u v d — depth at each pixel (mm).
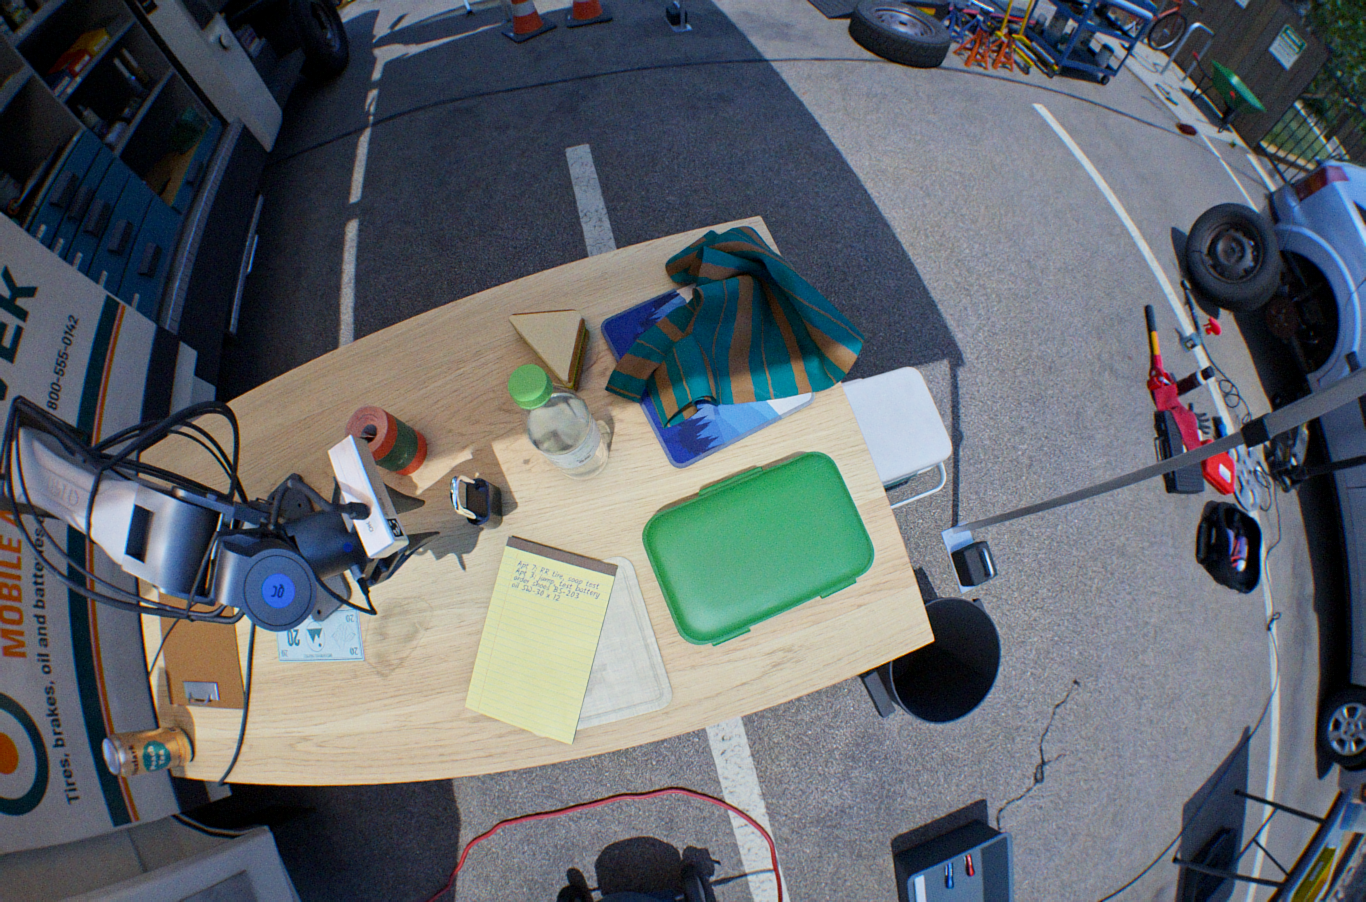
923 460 1067
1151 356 1486
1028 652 1223
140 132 1004
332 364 610
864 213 1681
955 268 1605
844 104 1881
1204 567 1225
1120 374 1467
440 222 1748
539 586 508
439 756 464
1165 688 1117
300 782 447
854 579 463
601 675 487
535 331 557
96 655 500
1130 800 1006
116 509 212
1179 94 2253
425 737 471
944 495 1377
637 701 478
